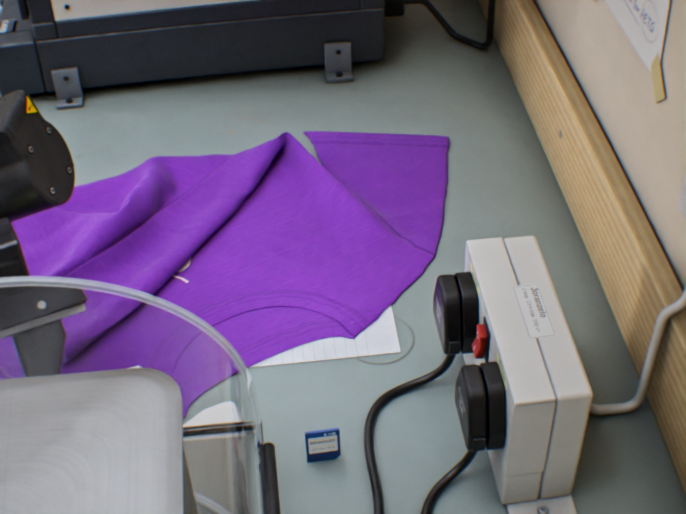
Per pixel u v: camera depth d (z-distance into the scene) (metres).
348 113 1.067
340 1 1.066
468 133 1.034
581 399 0.638
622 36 0.808
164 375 0.342
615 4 0.806
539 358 0.660
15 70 1.076
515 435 0.654
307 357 0.818
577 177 0.903
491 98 1.079
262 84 1.114
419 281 0.878
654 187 0.775
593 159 0.852
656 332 0.715
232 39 1.082
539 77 0.993
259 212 0.949
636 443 0.742
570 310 0.846
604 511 0.700
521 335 0.676
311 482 0.730
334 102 1.083
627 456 0.734
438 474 0.731
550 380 0.648
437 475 0.730
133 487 0.305
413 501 0.715
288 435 0.762
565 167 0.937
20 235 0.924
